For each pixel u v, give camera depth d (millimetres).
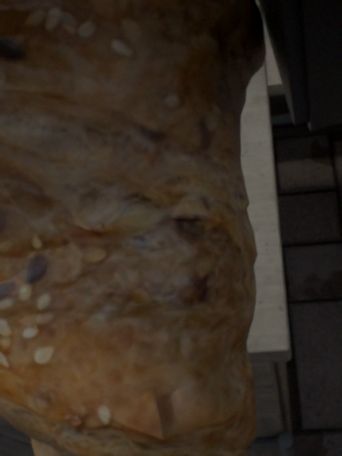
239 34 91
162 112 81
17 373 86
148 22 80
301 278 1158
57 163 79
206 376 88
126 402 83
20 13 77
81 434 85
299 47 75
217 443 89
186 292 84
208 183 87
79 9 78
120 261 82
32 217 80
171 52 81
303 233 1194
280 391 425
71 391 83
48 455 95
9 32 77
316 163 1251
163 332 86
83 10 78
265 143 286
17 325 85
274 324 251
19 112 78
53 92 76
